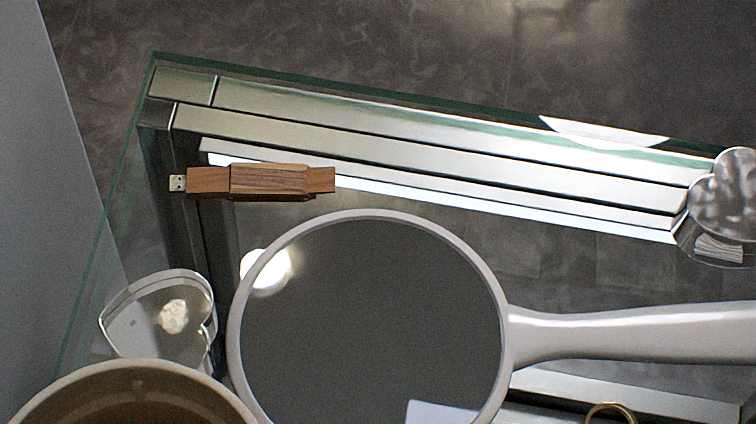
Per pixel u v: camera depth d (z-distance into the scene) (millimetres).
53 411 411
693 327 502
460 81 1704
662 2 1777
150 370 411
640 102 1698
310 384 487
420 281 509
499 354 496
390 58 1717
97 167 1623
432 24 1745
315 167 535
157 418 434
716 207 511
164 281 496
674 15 1767
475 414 484
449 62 1717
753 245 508
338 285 507
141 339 485
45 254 630
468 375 491
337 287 506
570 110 1689
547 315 504
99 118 1657
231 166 531
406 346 496
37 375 652
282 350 493
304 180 531
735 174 519
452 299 506
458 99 1690
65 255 665
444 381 490
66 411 416
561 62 1724
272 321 499
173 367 409
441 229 520
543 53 1730
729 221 509
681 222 520
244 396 483
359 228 519
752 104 1703
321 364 491
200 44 1717
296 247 514
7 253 572
